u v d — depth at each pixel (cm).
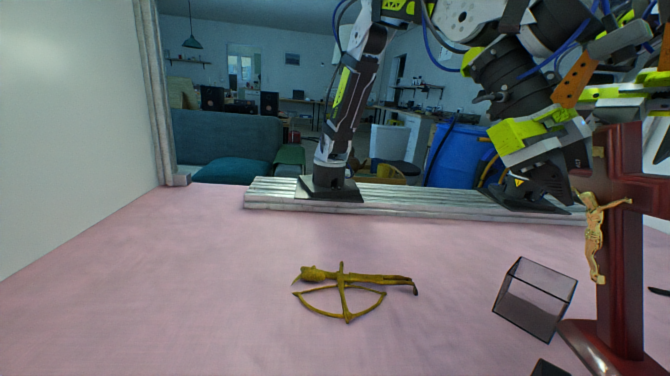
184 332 33.7
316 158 74.0
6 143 38.3
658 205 20.2
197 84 690.7
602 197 25.5
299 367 30.8
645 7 35.8
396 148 275.1
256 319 36.6
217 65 694.6
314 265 45.6
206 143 190.2
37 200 43.2
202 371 29.4
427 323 38.6
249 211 67.6
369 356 32.9
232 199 73.6
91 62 52.0
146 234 53.6
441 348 34.9
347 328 36.5
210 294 40.1
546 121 28.9
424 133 374.0
